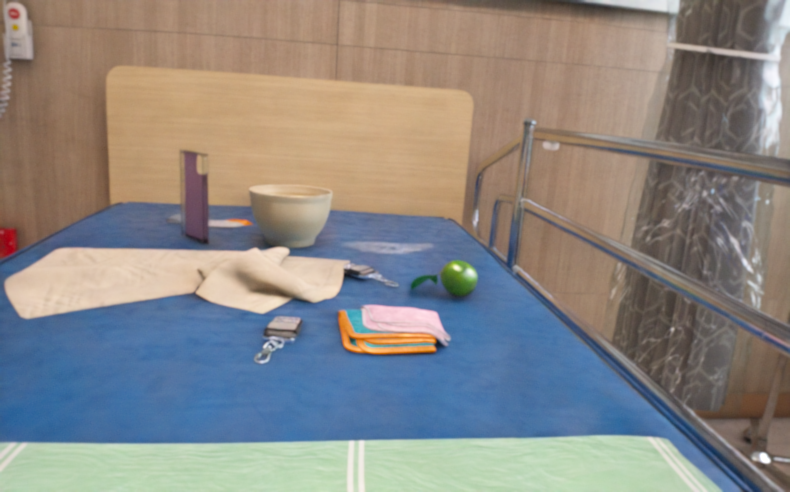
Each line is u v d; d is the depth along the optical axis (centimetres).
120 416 52.0
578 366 70.1
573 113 180.5
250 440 49.6
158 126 156.7
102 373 59.0
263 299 83.5
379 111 162.0
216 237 118.6
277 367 62.9
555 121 180.5
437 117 164.2
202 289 82.8
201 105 156.6
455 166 168.1
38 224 171.3
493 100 176.8
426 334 71.5
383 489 42.5
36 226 171.4
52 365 59.8
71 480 40.5
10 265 92.7
